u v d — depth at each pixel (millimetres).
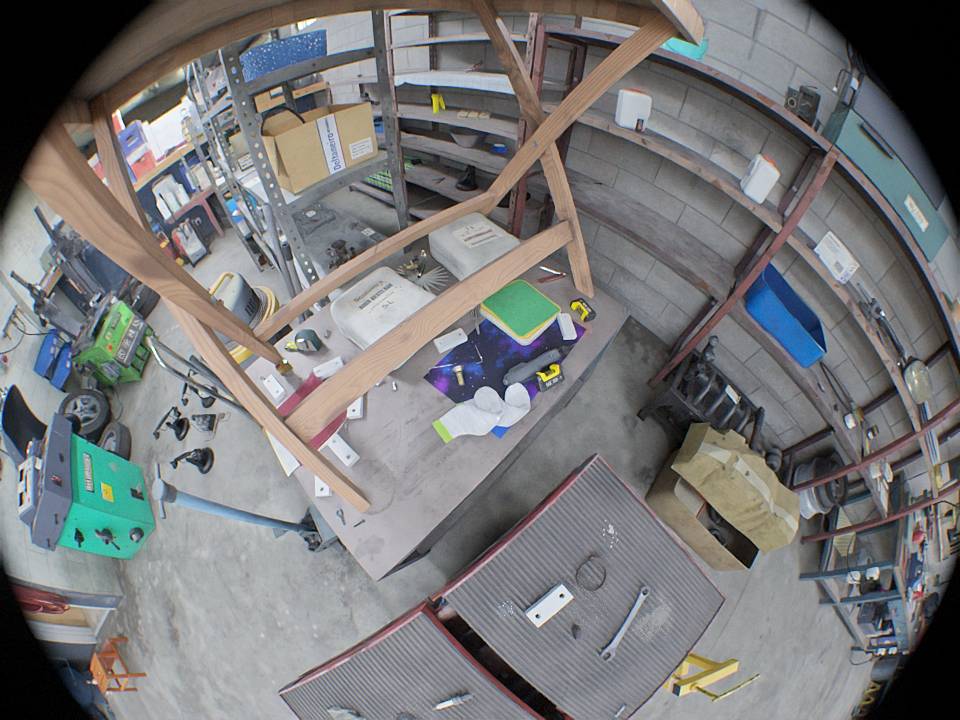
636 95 657
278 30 395
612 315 879
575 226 763
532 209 1681
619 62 309
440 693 355
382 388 732
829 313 743
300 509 1234
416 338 576
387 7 259
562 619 430
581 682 363
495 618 434
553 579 467
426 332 587
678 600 432
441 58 1217
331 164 606
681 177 1008
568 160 1388
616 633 410
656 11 172
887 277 344
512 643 410
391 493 614
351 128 561
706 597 426
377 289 722
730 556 937
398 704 335
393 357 556
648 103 670
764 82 337
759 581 1027
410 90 1593
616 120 810
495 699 353
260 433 1398
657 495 1192
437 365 766
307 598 1034
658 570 468
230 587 983
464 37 772
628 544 496
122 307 1212
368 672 365
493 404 698
